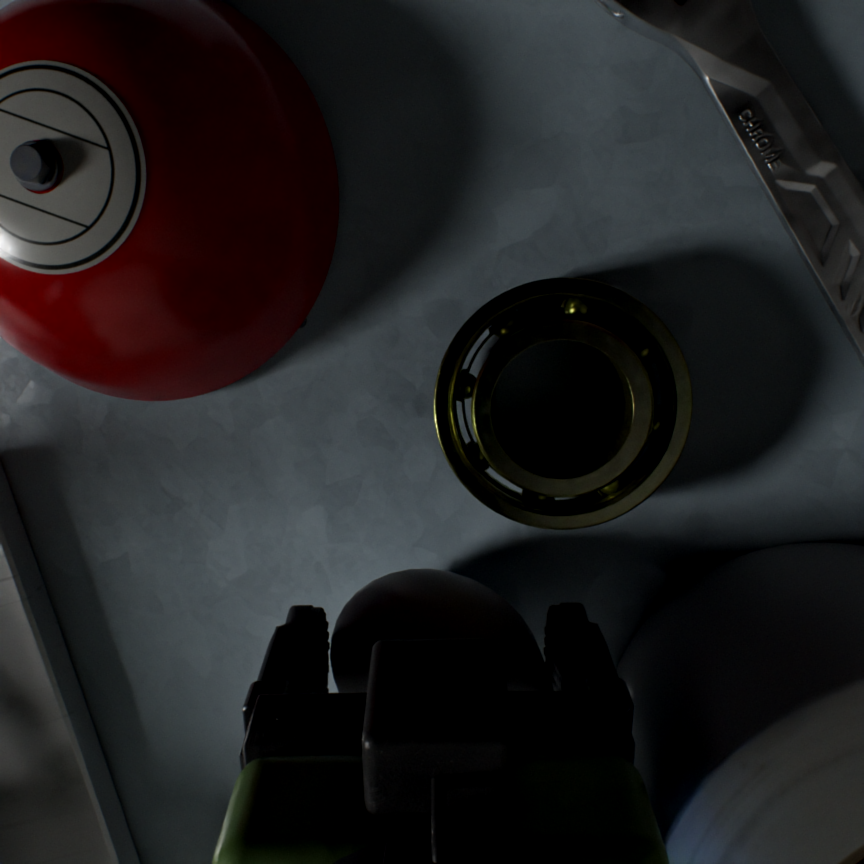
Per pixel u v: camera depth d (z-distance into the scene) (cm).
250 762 19.2
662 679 25.7
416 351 30.1
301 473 31.3
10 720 32.6
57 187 23.9
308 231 27.7
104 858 32.9
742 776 19.9
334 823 17.2
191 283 25.6
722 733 20.8
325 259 29.1
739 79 26.5
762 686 21.2
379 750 16.6
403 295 29.9
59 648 32.9
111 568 32.9
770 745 19.7
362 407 30.7
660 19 26.3
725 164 27.8
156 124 24.0
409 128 29.0
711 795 20.1
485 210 29.1
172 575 32.6
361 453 30.9
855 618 22.3
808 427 28.7
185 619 32.8
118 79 23.9
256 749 19.5
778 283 28.1
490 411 26.0
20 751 32.7
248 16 29.2
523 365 29.6
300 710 20.6
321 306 30.3
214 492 31.9
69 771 32.6
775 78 26.3
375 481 31.0
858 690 19.3
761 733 19.7
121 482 32.3
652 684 26.2
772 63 26.3
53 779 32.7
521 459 27.5
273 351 29.9
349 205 29.7
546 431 29.9
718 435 29.1
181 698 33.3
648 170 28.2
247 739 19.7
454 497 30.7
